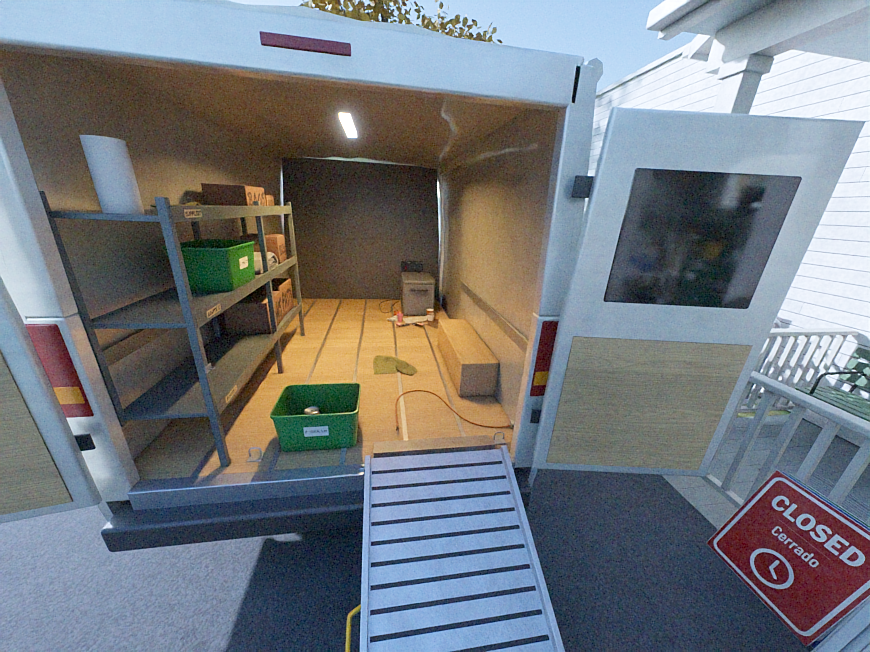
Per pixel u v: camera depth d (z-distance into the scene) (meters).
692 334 1.280
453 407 2.007
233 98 1.629
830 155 1.049
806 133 1.028
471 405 2.040
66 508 1.209
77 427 1.204
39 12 0.805
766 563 1.614
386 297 4.279
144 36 0.850
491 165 2.017
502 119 1.661
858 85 2.731
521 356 1.764
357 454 1.590
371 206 3.846
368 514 1.324
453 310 3.637
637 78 5.063
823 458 2.600
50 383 1.081
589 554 1.761
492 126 1.807
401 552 1.278
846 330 2.718
